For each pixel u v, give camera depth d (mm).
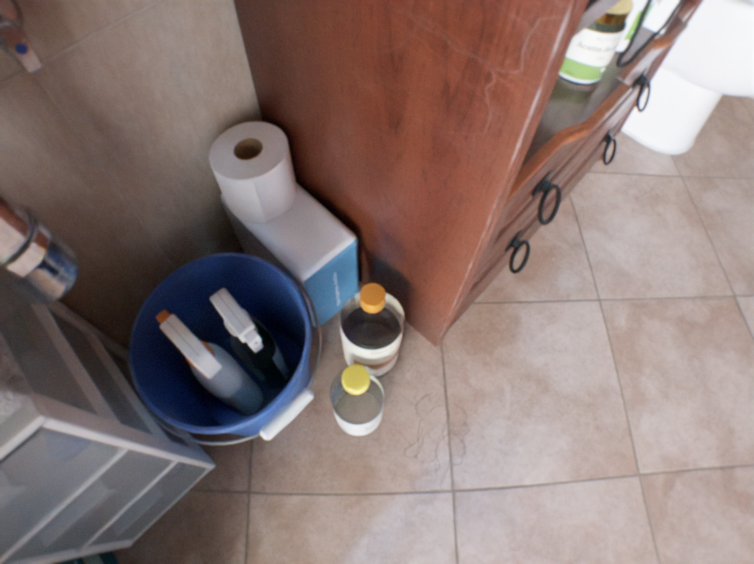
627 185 964
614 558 612
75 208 530
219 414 720
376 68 403
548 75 282
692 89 883
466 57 319
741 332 789
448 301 622
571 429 710
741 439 693
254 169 586
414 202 516
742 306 817
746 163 1009
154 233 671
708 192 960
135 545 621
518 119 324
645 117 990
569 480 670
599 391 740
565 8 239
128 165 555
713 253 878
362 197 604
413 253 604
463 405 733
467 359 771
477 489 668
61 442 402
